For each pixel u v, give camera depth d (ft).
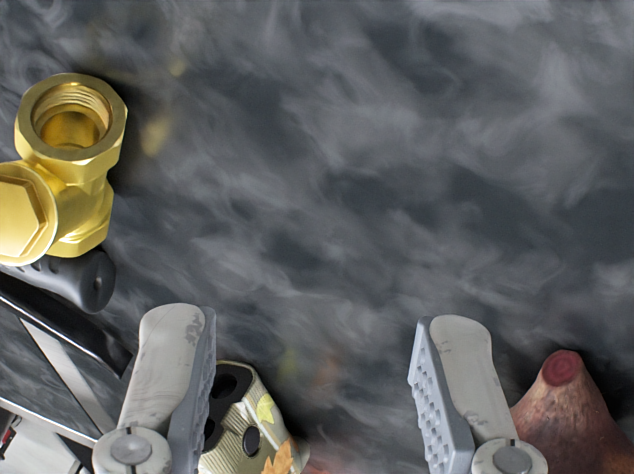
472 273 1.077
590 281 0.992
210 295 1.411
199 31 0.936
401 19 0.809
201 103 1.034
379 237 1.099
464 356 0.472
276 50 0.912
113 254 1.444
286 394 1.595
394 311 1.220
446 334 0.487
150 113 1.091
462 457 0.414
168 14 0.933
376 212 1.062
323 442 1.709
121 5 0.950
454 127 0.894
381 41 0.843
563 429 1.064
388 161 0.980
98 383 2.017
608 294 0.996
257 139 1.045
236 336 1.489
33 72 1.125
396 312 1.220
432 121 0.901
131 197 1.274
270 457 1.577
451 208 0.998
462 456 0.413
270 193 1.121
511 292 1.074
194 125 1.074
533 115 0.834
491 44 0.787
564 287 1.021
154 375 0.441
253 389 1.510
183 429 0.409
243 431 1.498
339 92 0.925
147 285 1.481
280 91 0.961
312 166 1.043
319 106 0.955
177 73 1.008
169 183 1.201
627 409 1.171
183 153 1.131
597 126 0.808
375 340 1.305
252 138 1.048
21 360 2.164
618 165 0.834
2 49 1.112
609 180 0.855
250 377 1.531
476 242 1.026
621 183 0.851
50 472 16.530
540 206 0.931
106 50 1.026
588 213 0.906
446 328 0.491
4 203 0.972
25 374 2.250
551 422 1.072
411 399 1.408
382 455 1.642
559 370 1.097
